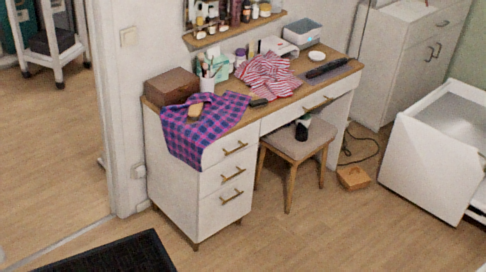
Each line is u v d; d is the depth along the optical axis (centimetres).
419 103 291.6
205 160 233.0
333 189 314.7
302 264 270.2
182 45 255.0
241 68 272.4
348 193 312.3
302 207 302.1
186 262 269.2
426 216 299.5
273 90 254.1
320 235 285.9
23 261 267.3
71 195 305.2
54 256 270.4
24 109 371.3
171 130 236.8
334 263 271.4
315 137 279.6
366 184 314.7
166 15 239.5
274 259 272.2
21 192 306.3
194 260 270.3
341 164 331.9
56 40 385.3
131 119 257.7
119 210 288.0
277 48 275.5
